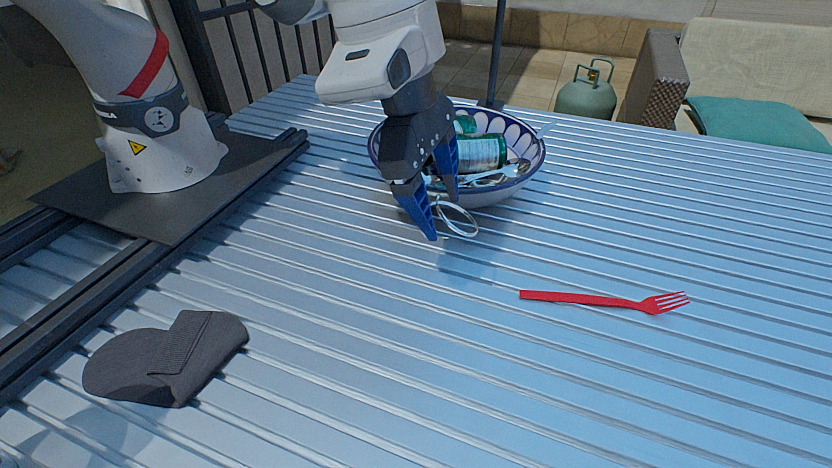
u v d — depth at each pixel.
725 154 0.808
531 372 0.448
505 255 0.589
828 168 0.771
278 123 0.913
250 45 1.707
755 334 0.490
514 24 3.808
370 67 0.293
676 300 0.526
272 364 0.469
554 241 0.612
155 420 0.409
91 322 0.485
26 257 0.584
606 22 3.534
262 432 0.411
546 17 3.677
